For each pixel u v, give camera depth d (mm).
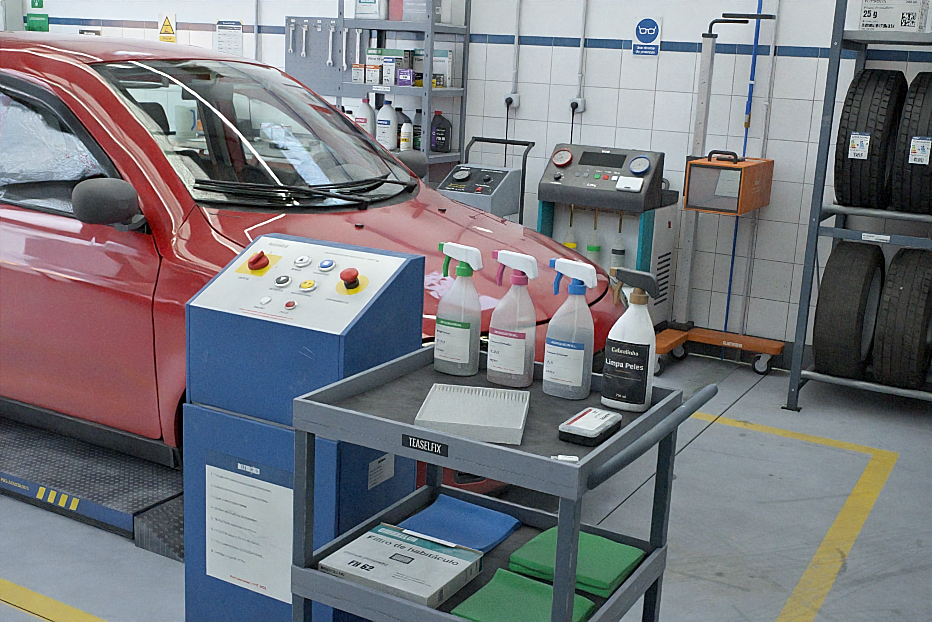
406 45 6299
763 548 3464
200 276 3136
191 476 2411
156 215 3279
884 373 4749
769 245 5472
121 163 3374
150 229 3301
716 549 3440
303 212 3522
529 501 3732
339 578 1955
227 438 2337
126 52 3820
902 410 4971
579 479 1675
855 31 4527
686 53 5507
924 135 4438
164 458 3390
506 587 1999
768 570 3314
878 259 4856
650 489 3899
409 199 4046
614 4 5647
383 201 3862
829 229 4686
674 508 3743
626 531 3539
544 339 3198
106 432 3486
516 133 6052
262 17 6769
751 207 5047
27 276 3454
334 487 2213
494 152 6140
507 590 1989
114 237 3317
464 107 6157
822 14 5157
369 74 6037
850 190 4689
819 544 3514
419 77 5974
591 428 1872
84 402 3485
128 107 3489
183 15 7078
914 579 3302
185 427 2393
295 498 1964
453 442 1771
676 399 2062
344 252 2397
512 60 5986
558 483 1688
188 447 2400
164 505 3333
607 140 5797
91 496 3347
